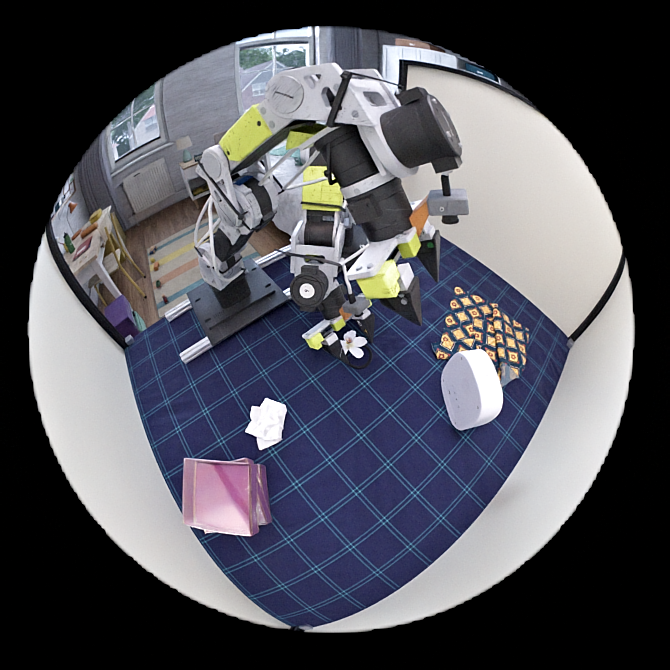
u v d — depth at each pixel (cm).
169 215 256.1
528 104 24.5
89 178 148.4
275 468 39.7
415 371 50.3
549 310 57.2
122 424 34.5
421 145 14.4
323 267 42.0
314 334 46.4
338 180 20.7
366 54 228.6
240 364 51.6
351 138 17.1
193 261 196.0
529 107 25.5
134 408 43.1
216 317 54.5
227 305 55.4
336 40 174.2
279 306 60.6
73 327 30.8
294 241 40.4
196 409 45.5
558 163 32.0
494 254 65.4
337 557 30.4
